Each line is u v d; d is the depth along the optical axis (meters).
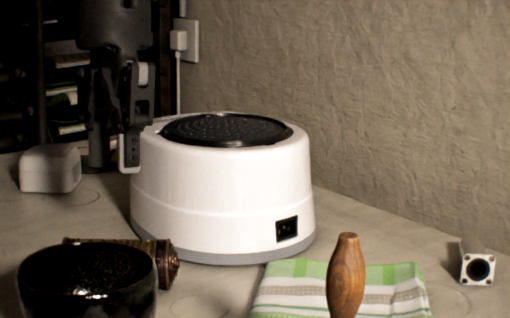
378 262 0.837
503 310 0.716
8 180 1.111
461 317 0.705
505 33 0.926
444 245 0.883
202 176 0.805
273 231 0.824
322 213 0.991
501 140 0.962
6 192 1.056
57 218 0.959
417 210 1.101
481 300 0.739
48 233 0.908
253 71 1.360
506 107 0.947
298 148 0.834
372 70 1.126
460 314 0.711
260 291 0.730
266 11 1.302
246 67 1.375
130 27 0.711
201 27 1.467
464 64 0.989
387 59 1.099
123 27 0.708
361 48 1.137
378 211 0.999
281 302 0.705
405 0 1.051
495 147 0.972
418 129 1.074
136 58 0.716
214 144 0.819
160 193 0.844
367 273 0.769
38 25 1.349
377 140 1.143
